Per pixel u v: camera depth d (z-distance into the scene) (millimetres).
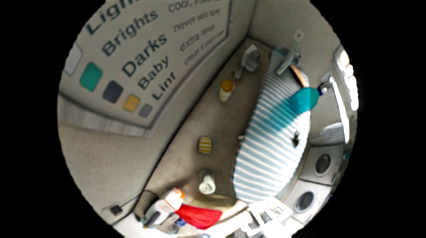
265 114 260
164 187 290
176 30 105
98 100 55
